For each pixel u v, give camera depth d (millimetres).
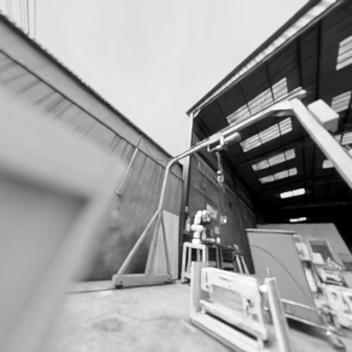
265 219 13266
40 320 84
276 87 4600
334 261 5506
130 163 2302
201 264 1218
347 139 5883
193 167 4225
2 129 95
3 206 96
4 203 96
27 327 83
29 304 92
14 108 103
